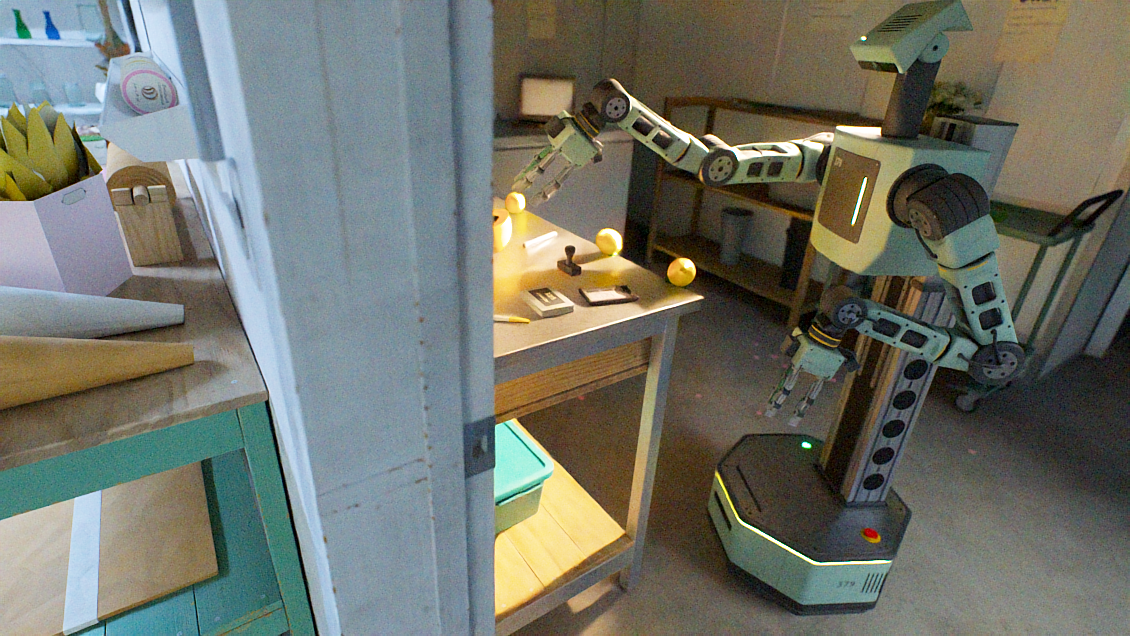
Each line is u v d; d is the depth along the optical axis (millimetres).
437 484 550
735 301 3419
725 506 1608
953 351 1102
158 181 1202
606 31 4056
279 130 364
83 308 880
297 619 1047
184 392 800
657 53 4081
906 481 2047
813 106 3214
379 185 415
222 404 788
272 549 959
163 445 794
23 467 708
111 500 1182
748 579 1547
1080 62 2271
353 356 455
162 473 1259
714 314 3238
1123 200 2259
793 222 3112
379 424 495
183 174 1906
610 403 2393
